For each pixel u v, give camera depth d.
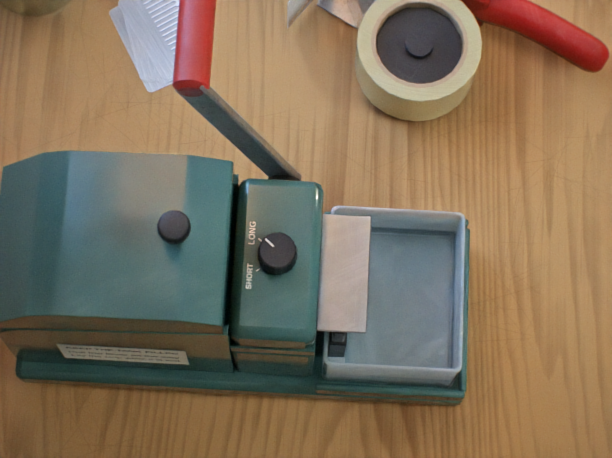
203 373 1.239
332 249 1.164
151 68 1.350
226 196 1.107
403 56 1.306
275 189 1.140
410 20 1.316
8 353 1.277
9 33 1.361
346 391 1.220
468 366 1.277
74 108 1.341
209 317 1.079
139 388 1.256
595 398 1.270
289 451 1.256
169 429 1.260
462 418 1.264
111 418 1.262
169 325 1.089
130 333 1.119
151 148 1.331
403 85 1.290
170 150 1.331
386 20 1.316
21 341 1.167
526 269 1.302
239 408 1.266
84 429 1.260
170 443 1.257
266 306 1.114
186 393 1.269
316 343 1.247
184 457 1.253
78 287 1.082
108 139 1.333
